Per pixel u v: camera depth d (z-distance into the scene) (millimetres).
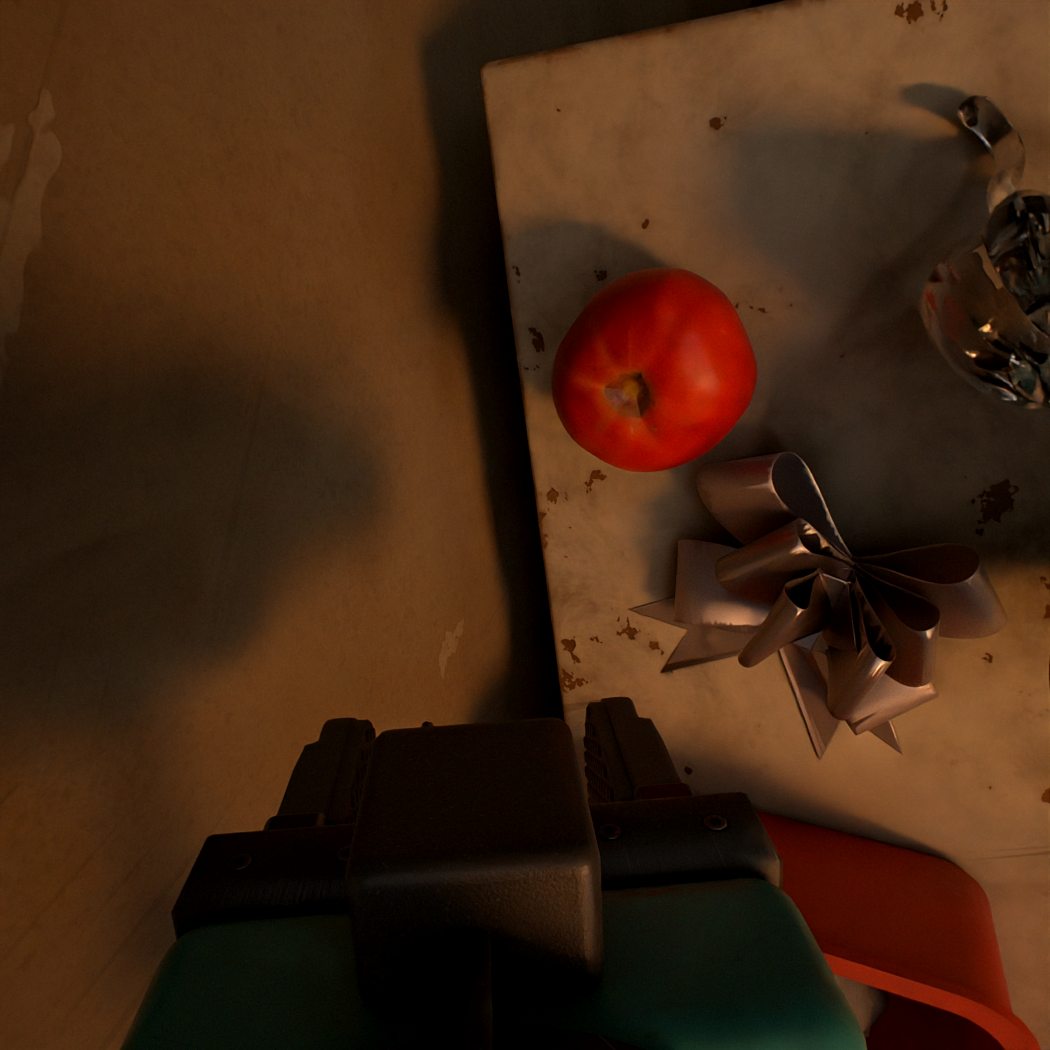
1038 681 286
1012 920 325
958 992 259
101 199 218
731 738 351
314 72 285
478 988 95
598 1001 106
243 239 261
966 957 279
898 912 298
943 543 283
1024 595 277
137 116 226
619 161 282
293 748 294
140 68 226
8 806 204
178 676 248
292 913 128
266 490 276
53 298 208
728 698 344
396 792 117
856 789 334
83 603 219
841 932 290
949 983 262
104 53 216
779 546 274
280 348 278
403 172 333
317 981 112
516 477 433
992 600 262
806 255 268
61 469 212
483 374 398
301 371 288
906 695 297
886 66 240
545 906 104
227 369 259
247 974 113
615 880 130
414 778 120
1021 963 330
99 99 216
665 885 127
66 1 206
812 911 299
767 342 283
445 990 106
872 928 291
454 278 371
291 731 293
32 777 209
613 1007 105
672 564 332
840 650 284
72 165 210
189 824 255
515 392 427
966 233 246
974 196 242
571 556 352
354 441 315
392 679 345
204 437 252
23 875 208
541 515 351
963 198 243
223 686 264
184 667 250
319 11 286
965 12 227
